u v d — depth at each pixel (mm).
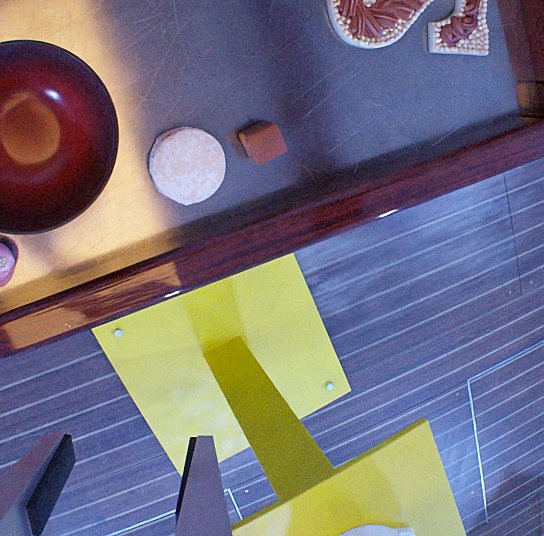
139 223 468
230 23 452
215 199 482
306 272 1520
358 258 1554
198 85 457
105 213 458
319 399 1603
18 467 132
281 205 478
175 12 438
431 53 507
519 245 1704
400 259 1592
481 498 1917
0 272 418
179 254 444
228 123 471
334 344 1593
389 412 1702
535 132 511
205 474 133
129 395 1457
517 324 1773
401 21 482
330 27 476
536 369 1847
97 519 1511
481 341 1743
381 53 494
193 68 452
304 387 1580
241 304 1472
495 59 527
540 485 2003
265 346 1518
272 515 747
